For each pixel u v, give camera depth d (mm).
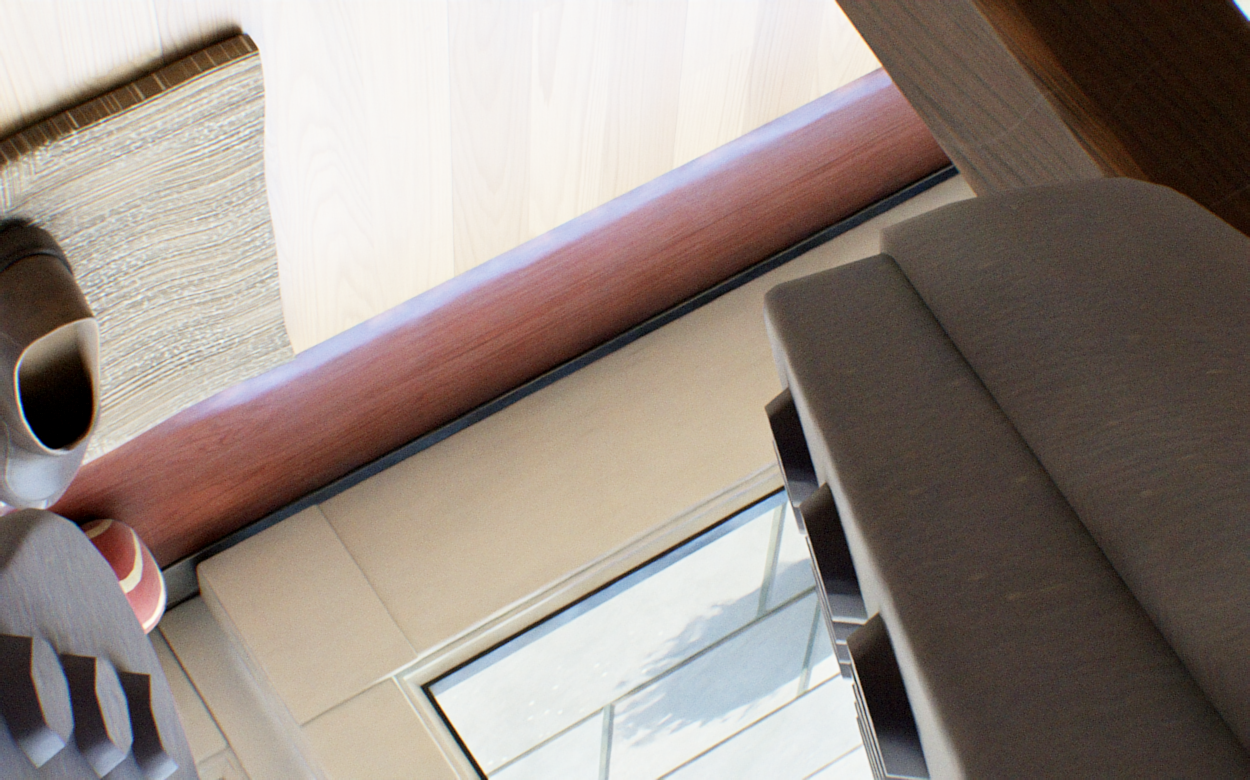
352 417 1986
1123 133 416
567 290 2030
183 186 1631
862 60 2036
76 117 1531
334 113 1689
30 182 1540
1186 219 57
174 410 1813
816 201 2159
